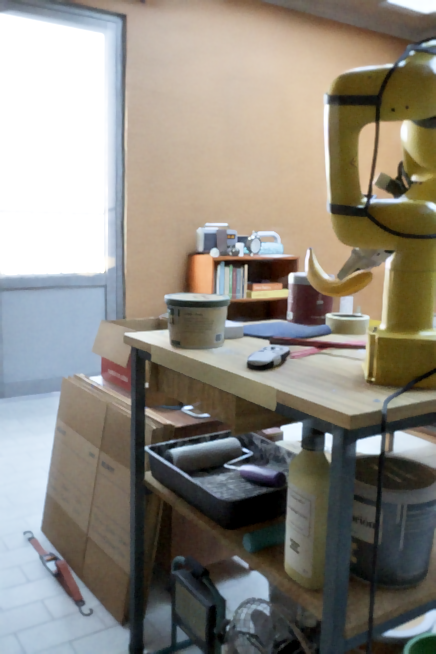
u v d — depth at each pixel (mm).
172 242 3915
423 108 914
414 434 2734
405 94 911
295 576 1017
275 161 4250
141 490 1422
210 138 3955
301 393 927
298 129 4316
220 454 1468
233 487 1278
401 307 1005
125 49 3593
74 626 1586
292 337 1341
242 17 3955
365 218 1019
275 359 1082
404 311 1004
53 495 2002
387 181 1140
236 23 3938
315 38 4284
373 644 1292
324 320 1539
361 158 4667
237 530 1189
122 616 1585
